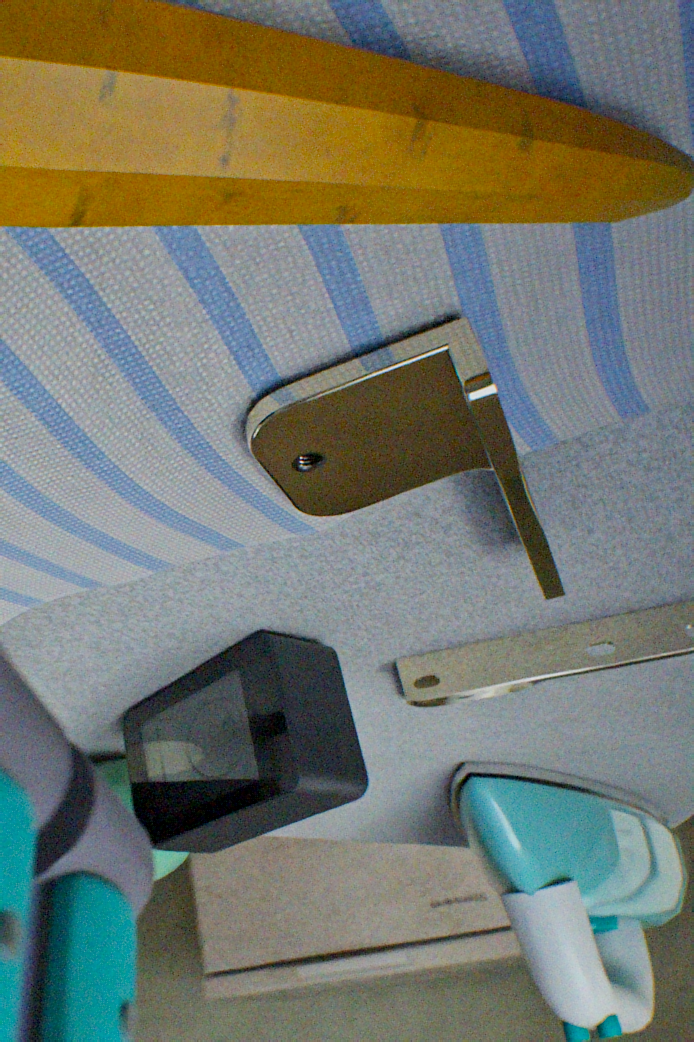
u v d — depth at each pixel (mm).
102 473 220
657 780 561
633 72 138
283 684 299
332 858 2201
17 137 110
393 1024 2496
